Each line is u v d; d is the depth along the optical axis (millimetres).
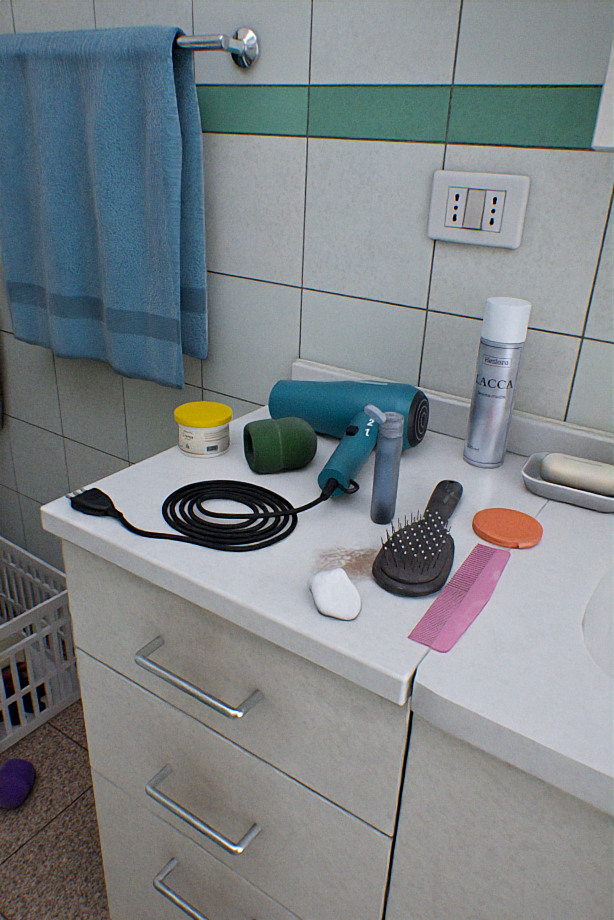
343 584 586
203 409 865
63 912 1177
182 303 1085
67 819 1335
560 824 507
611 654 692
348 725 601
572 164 763
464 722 500
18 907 1182
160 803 759
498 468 860
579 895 519
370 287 953
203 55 979
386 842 625
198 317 1083
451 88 809
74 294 1167
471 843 565
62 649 1673
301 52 896
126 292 1082
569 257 796
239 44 916
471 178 820
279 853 730
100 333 1191
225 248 1071
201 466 833
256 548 669
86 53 980
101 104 981
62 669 1544
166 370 1107
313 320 1024
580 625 590
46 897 1199
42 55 1029
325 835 673
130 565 672
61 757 1464
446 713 507
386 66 841
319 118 912
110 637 777
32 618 1431
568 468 779
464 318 892
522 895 552
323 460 861
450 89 809
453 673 527
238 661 659
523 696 508
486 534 699
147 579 664
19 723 1523
